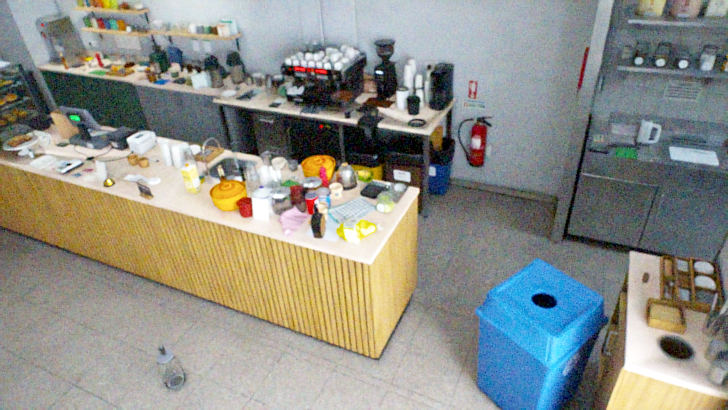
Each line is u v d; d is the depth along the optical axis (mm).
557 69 4137
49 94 6574
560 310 2518
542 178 4742
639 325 2245
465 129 4817
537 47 4111
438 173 4792
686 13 3382
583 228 4067
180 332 3623
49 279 4212
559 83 4191
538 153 4620
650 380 2076
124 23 5968
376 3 4515
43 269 4330
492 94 4503
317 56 4481
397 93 4453
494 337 2693
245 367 3327
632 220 3842
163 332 3632
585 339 2498
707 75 3436
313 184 3098
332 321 3209
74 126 4090
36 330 3724
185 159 3693
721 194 3446
